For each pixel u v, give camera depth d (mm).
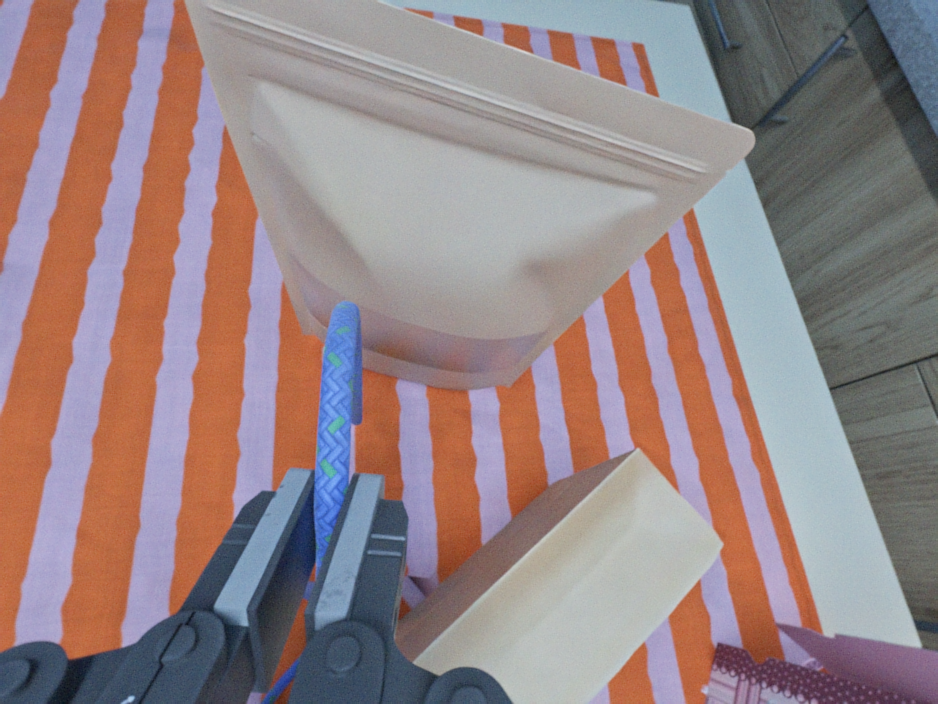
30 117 435
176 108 471
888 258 682
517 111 172
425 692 70
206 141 464
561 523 252
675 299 513
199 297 408
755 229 578
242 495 360
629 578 252
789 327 533
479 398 427
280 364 402
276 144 207
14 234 395
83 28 482
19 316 373
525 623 236
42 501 334
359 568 85
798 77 835
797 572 430
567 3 662
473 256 234
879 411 691
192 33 508
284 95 188
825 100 780
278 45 167
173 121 465
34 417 351
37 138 429
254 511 98
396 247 237
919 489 639
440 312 278
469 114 178
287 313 419
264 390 391
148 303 397
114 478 347
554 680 226
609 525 262
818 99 793
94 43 478
